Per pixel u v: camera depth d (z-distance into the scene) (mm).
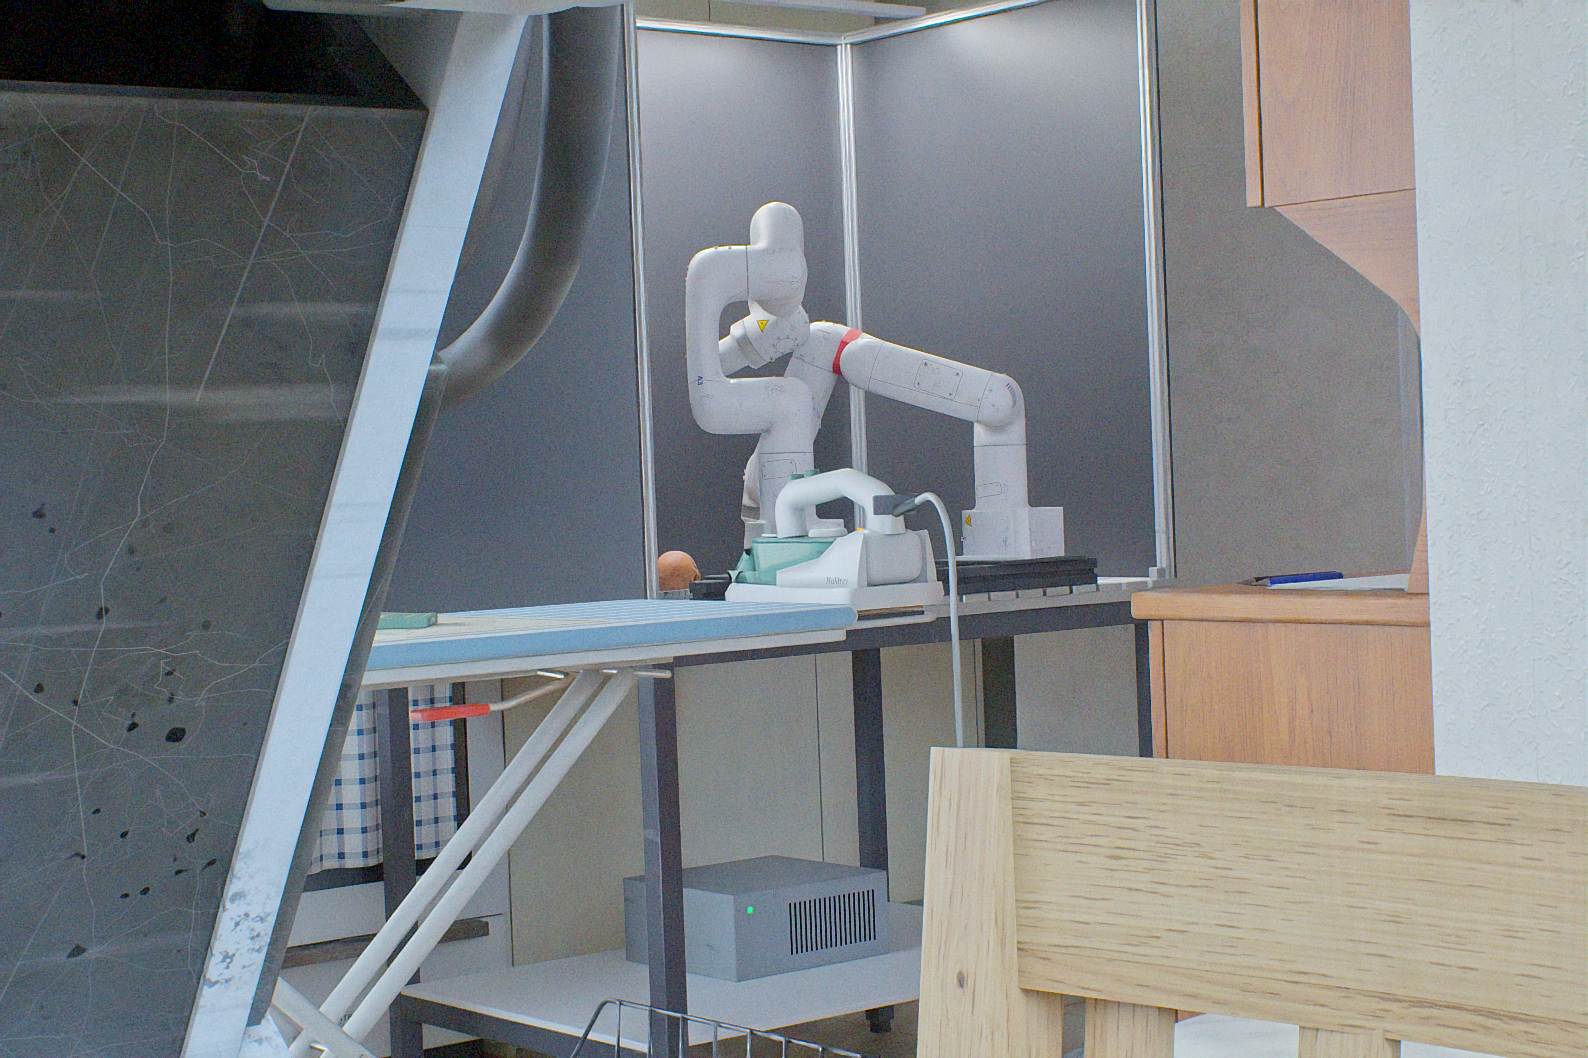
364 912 4594
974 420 4141
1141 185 4390
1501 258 2181
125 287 228
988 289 4673
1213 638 2621
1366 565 4969
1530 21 2151
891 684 5389
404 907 2564
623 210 3713
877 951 4388
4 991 270
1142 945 871
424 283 242
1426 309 2240
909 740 5418
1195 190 5156
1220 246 5128
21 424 231
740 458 4778
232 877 275
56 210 221
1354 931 816
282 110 226
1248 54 2583
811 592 2761
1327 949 823
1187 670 2649
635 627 2473
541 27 3844
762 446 3961
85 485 238
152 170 223
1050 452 4575
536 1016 4005
